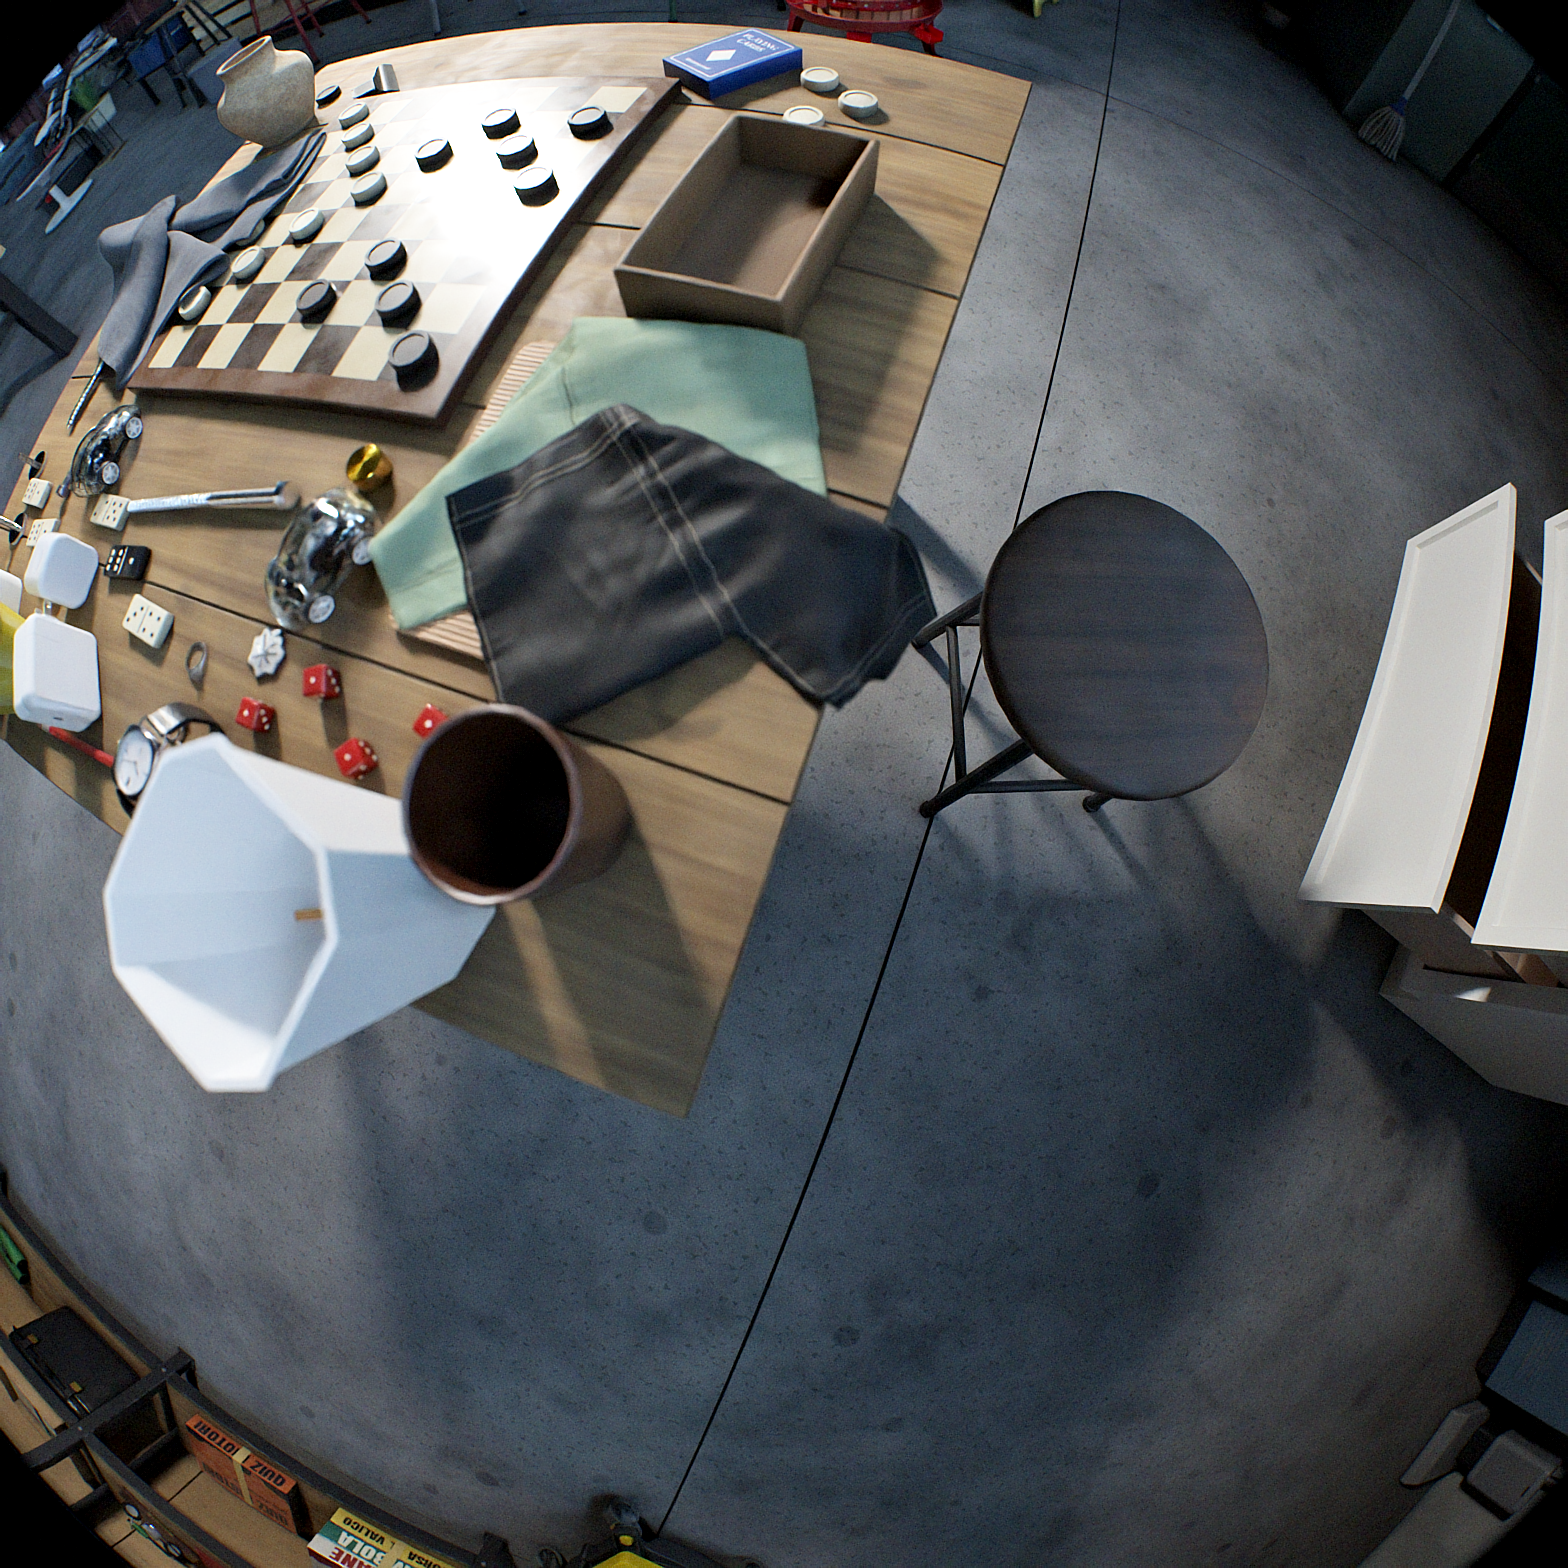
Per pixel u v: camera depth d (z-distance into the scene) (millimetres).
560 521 319
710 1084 994
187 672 325
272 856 248
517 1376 927
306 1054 188
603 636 314
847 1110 991
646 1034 307
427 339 322
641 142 368
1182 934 1021
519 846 312
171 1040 165
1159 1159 980
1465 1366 882
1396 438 1137
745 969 1014
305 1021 177
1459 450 1142
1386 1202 960
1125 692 602
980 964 1016
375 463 324
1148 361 1137
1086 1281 956
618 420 313
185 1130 962
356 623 328
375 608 329
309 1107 978
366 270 341
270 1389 893
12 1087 947
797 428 336
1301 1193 968
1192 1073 996
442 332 333
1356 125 1325
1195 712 601
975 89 380
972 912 1025
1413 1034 998
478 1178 971
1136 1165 980
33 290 1255
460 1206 965
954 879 1030
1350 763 911
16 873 1009
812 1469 910
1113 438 1115
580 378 322
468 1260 953
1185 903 1027
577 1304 948
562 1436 912
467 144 356
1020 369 1128
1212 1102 990
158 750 263
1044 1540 875
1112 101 1251
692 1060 306
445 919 253
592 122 345
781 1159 982
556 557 319
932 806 986
